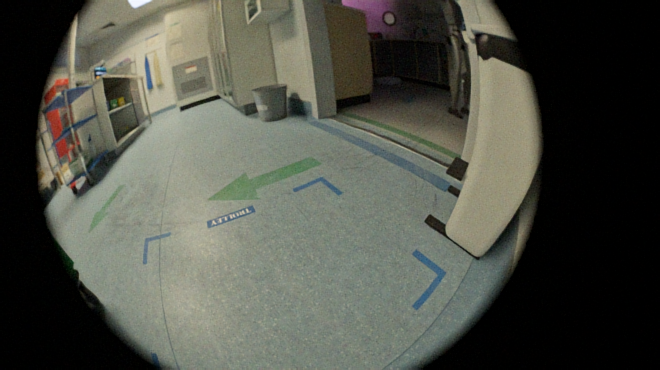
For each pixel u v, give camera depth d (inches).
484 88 6.21
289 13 42.48
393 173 23.95
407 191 20.03
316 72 44.41
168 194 26.24
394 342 5.29
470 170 9.28
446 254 10.41
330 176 26.02
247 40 54.49
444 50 83.47
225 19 47.95
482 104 6.91
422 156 26.12
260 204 22.65
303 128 44.71
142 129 88.67
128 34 93.80
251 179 27.94
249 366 5.17
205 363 4.59
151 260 13.97
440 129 34.64
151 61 121.11
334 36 46.97
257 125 51.95
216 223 20.06
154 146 52.41
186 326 7.74
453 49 32.54
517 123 3.85
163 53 124.48
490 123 6.40
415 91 79.83
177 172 33.00
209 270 14.00
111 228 17.39
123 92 65.73
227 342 7.15
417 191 19.51
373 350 5.33
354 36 49.77
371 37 140.04
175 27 87.95
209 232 18.75
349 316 8.89
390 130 37.43
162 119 105.69
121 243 15.16
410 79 115.05
